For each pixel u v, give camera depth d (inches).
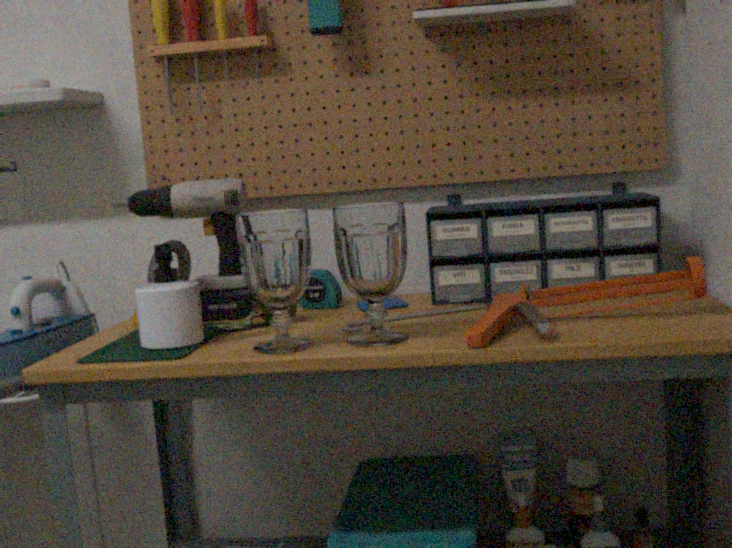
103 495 66.04
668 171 58.04
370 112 58.99
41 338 54.64
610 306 48.00
